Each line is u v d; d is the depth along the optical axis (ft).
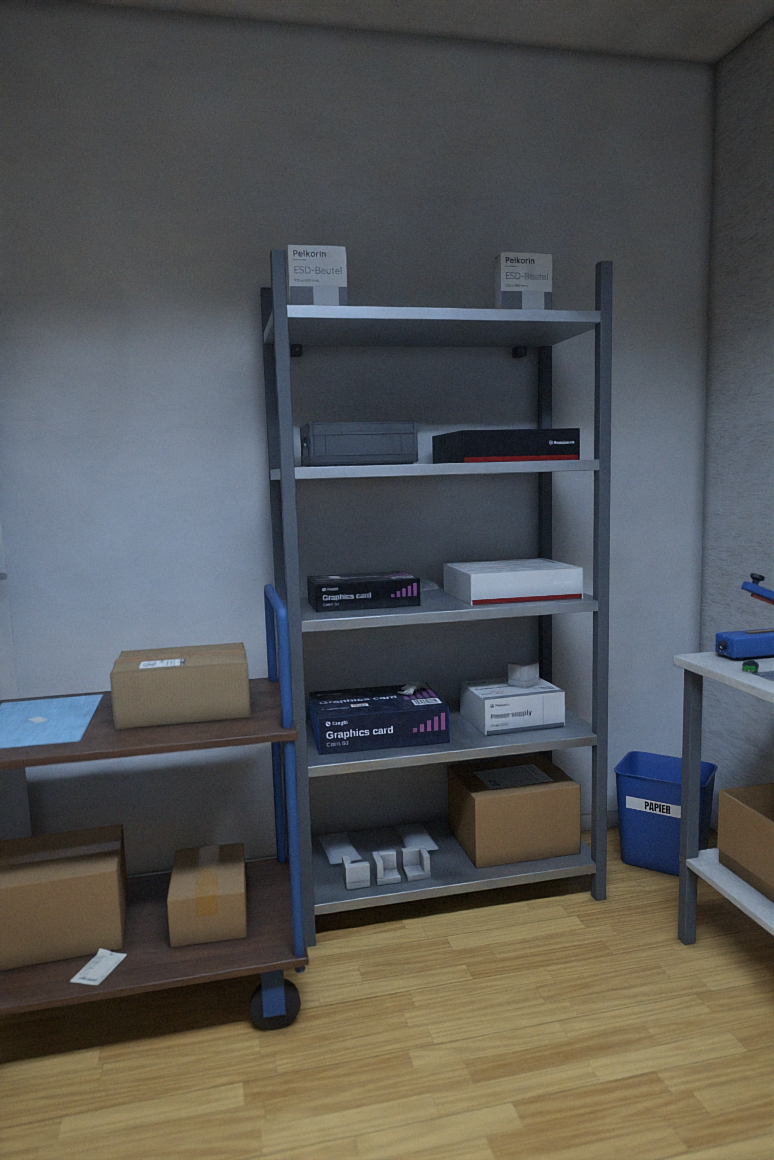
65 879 5.851
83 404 7.417
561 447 7.217
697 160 8.466
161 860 8.147
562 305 8.339
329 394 7.915
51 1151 4.992
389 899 7.209
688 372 8.765
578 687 8.965
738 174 8.112
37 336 7.255
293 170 7.565
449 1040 5.867
